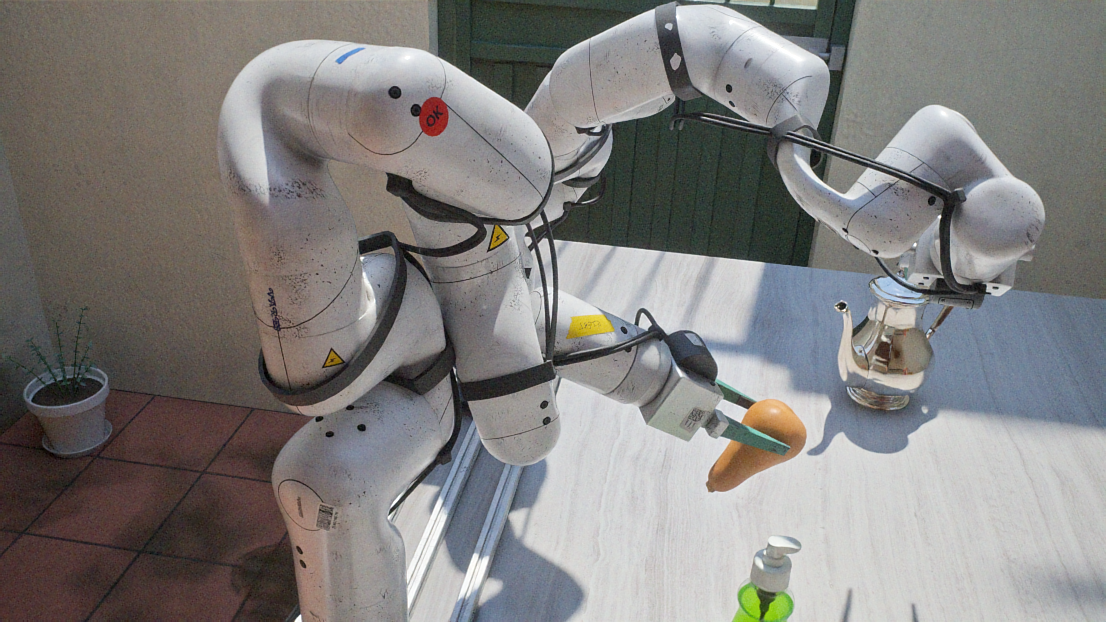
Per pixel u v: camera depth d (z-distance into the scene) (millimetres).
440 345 825
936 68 2034
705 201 2341
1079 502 1265
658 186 2344
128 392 2815
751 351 1573
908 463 1325
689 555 1149
